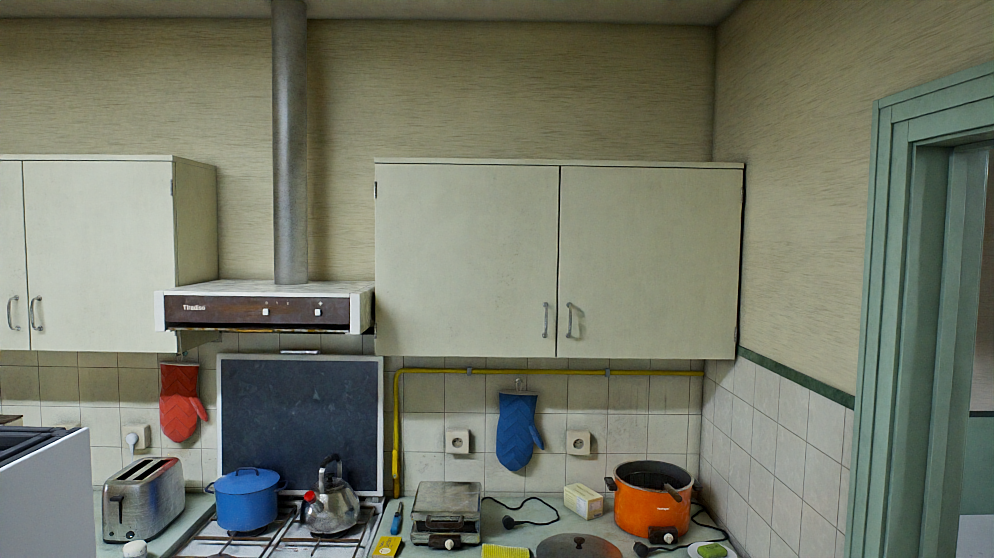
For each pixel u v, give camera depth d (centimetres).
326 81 209.1
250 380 209.9
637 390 218.3
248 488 191.2
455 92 209.8
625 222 184.0
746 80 184.0
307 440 210.7
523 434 214.0
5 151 209.8
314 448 210.8
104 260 183.3
